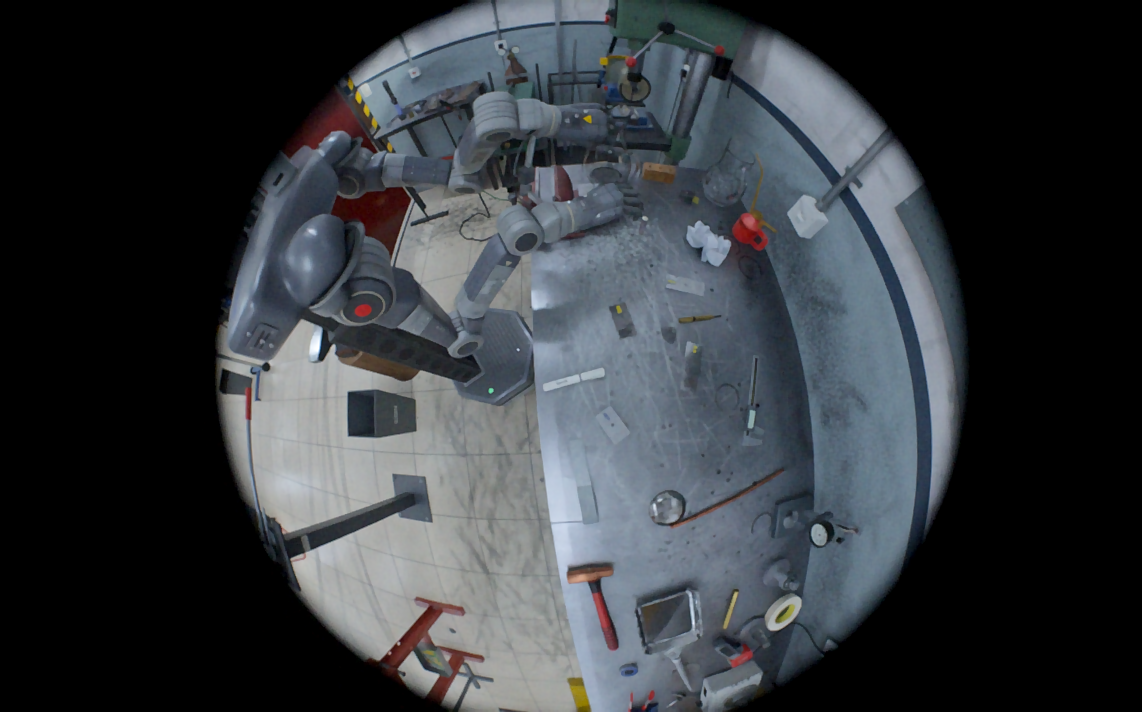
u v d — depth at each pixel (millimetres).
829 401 439
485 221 1661
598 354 524
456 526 1198
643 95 715
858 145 199
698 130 741
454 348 499
